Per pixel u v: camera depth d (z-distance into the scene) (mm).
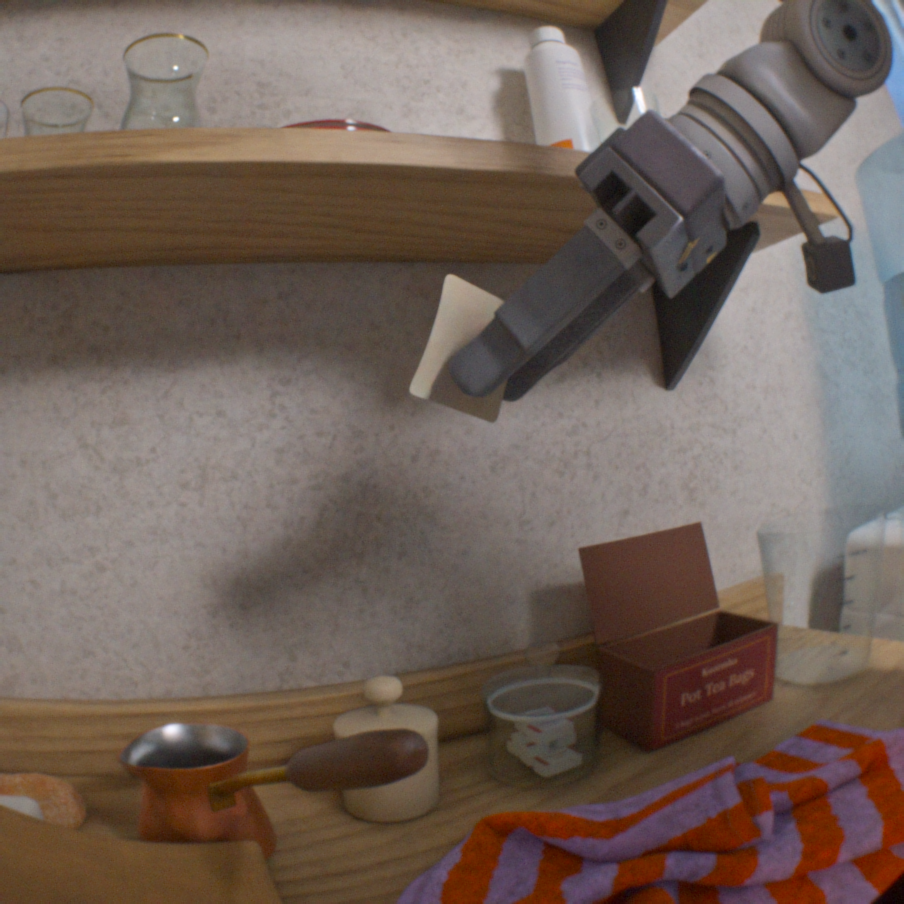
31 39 512
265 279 530
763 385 648
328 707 458
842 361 697
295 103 563
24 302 478
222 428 502
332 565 505
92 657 445
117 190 357
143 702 438
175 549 478
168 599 469
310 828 341
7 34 507
